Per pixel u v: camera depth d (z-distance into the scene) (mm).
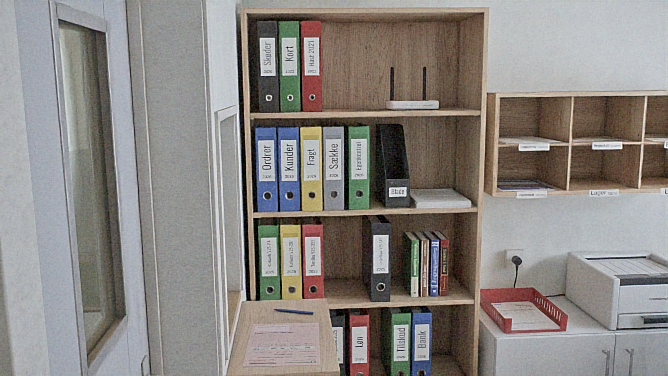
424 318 2406
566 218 2716
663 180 2606
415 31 2510
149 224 1344
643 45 2605
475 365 2437
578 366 2336
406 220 2647
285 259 2326
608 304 2354
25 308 381
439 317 2735
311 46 2213
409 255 2430
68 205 903
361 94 2540
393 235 2654
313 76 2233
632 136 2431
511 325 2330
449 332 2751
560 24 2565
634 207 2729
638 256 2658
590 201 2710
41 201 813
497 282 2746
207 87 1317
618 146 2359
